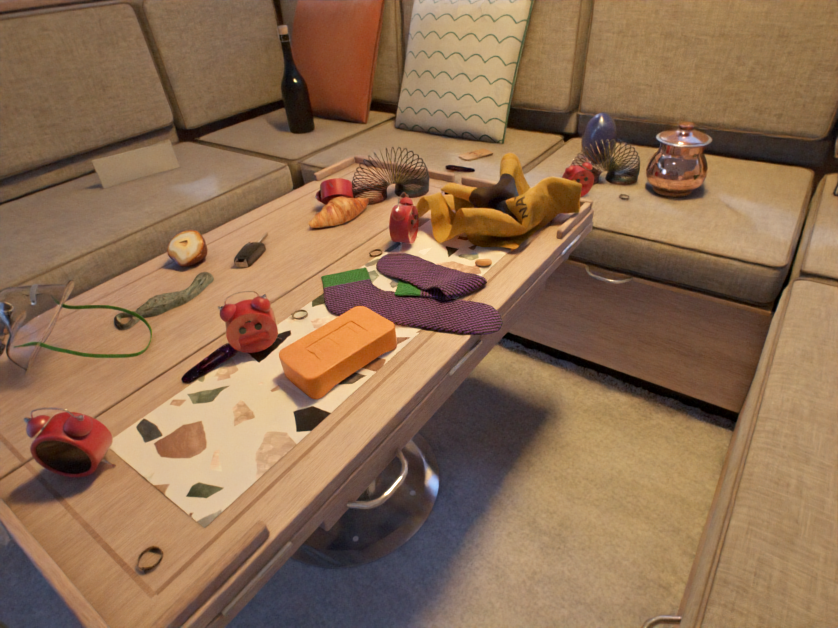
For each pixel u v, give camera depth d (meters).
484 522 1.053
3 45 1.374
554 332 1.344
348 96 1.806
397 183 1.083
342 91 1.807
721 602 0.488
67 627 0.938
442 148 1.575
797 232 1.043
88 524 0.507
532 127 1.713
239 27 1.891
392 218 0.883
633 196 1.203
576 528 1.029
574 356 1.396
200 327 0.765
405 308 0.759
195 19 1.759
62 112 1.519
